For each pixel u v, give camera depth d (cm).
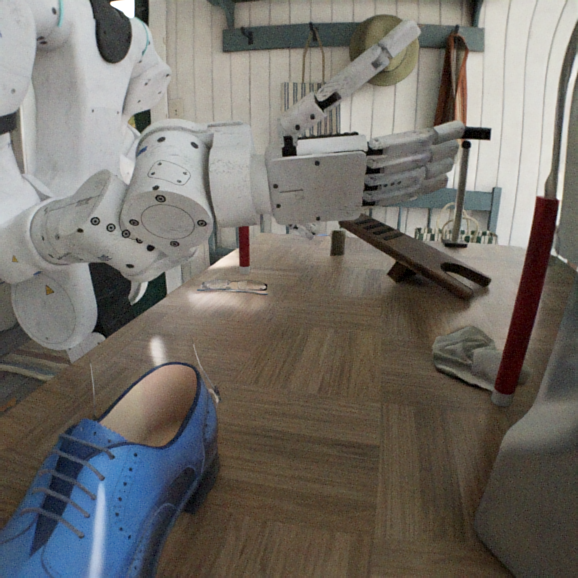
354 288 76.3
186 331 58.0
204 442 28.5
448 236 148.7
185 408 34.2
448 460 33.7
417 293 73.8
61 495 18.2
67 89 54.2
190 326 59.6
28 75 43.2
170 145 33.9
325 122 164.3
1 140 46.5
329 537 26.6
